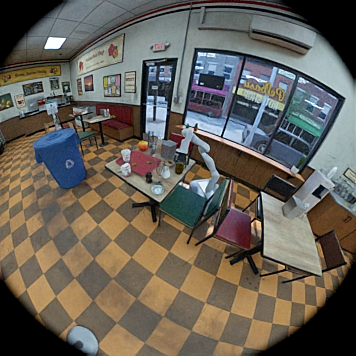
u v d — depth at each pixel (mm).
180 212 1043
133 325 475
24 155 1889
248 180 2129
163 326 504
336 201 796
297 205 654
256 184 2064
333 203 844
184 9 954
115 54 2050
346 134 669
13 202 933
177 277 897
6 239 534
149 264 971
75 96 4145
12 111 2005
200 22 1009
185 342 389
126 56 1985
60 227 1009
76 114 2684
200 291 790
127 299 656
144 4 924
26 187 1237
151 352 296
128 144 2942
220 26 940
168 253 1095
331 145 912
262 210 810
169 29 1296
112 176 1915
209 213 773
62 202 1285
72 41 1737
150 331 454
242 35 920
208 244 1218
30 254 607
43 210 1082
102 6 780
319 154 1104
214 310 629
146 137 3114
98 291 643
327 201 976
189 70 1648
